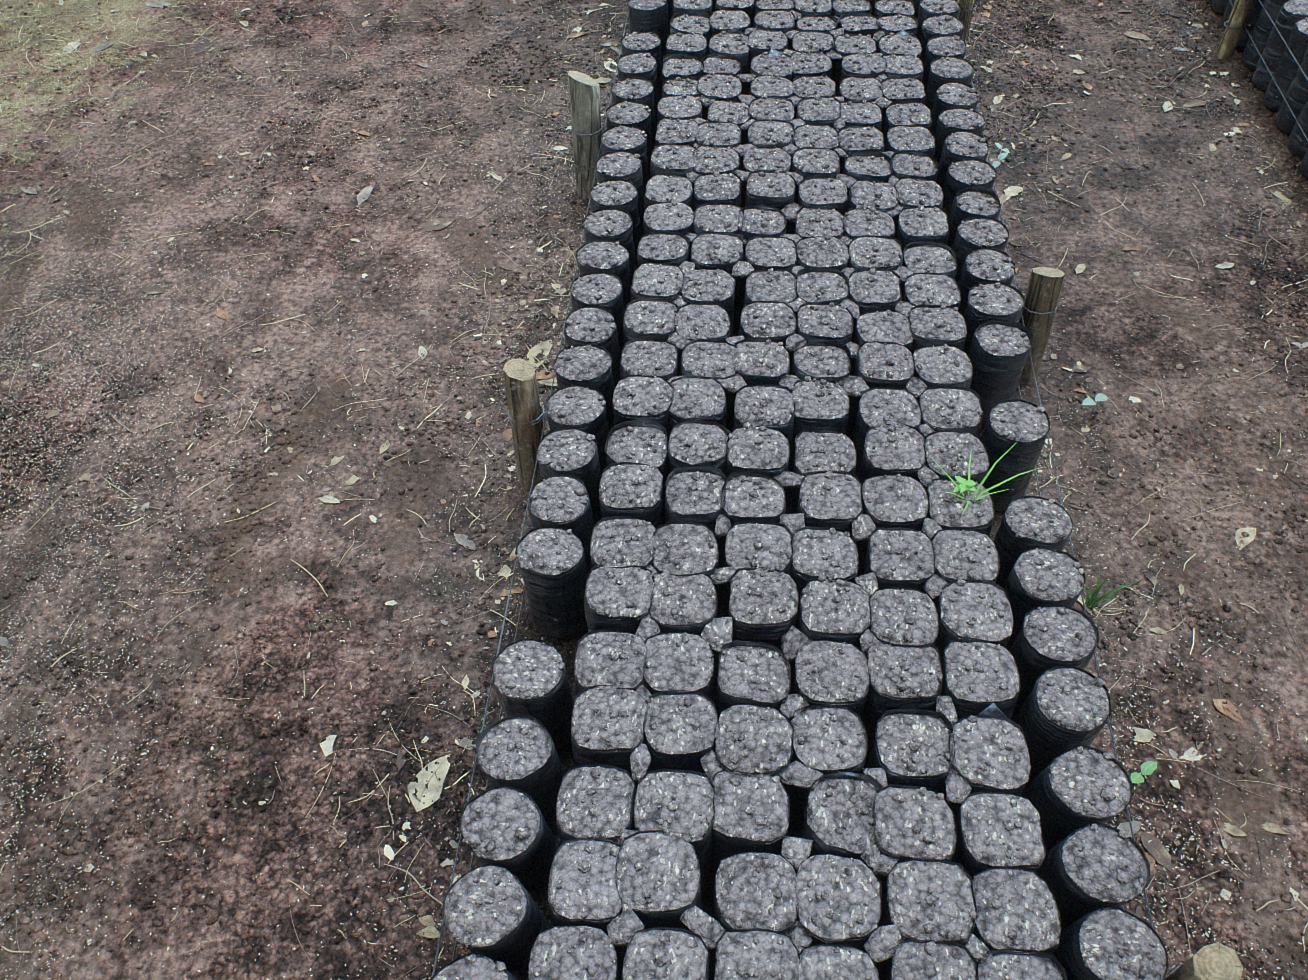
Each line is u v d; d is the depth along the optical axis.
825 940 1.124
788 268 1.858
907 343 1.718
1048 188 2.289
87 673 1.569
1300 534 1.677
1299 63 2.362
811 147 2.083
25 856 1.394
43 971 1.299
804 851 1.193
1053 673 1.319
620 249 1.894
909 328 1.741
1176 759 1.440
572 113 2.178
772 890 1.160
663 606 1.400
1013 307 1.758
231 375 1.977
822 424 1.623
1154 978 1.087
